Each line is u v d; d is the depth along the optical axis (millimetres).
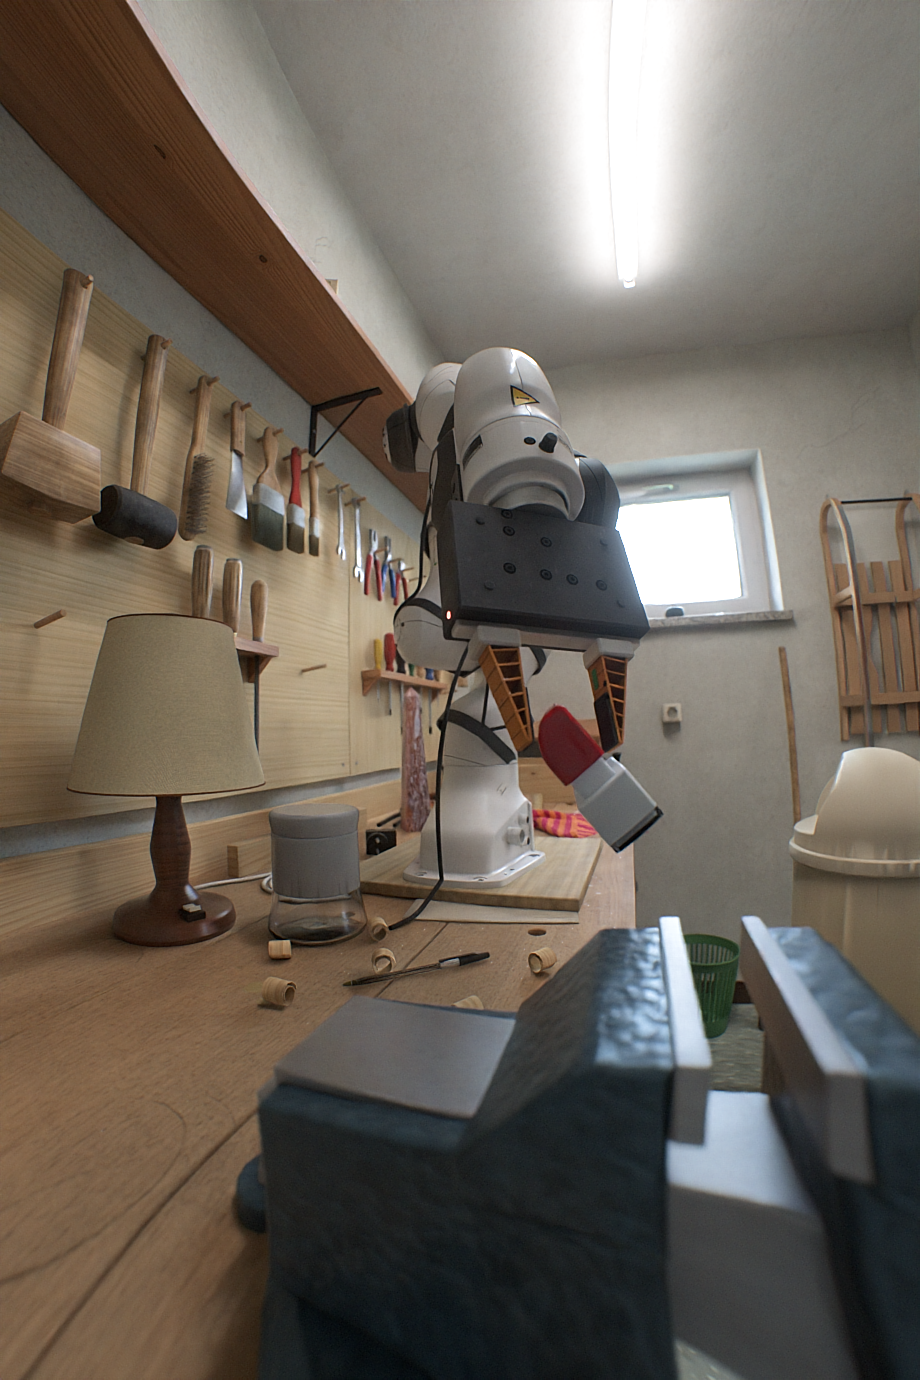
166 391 671
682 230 1364
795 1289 108
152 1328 143
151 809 662
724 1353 112
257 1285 151
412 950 469
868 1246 95
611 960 165
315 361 938
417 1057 163
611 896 604
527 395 372
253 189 568
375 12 886
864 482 1690
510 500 341
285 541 958
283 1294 136
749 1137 132
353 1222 128
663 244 1424
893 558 1641
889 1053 96
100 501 509
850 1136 87
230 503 750
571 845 818
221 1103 240
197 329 751
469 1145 116
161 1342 141
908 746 1579
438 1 875
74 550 543
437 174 1206
